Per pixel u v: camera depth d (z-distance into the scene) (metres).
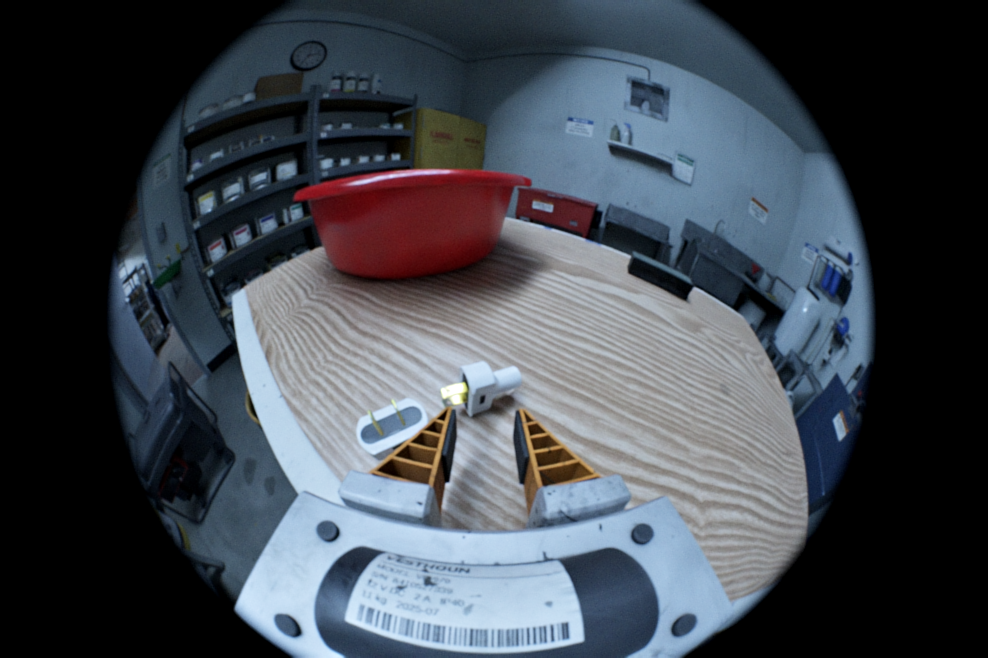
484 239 0.296
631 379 0.184
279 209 1.054
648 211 1.781
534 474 0.064
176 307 0.406
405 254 0.243
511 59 1.349
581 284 0.325
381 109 1.284
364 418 0.097
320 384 0.146
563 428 0.145
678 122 1.027
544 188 2.248
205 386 0.684
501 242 0.437
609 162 1.719
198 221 0.351
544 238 0.499
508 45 1.191
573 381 0.179
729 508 0.065
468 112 2.033
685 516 0.077
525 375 0.181
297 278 0.275
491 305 0.255
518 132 1.973
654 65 0.702
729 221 1.246
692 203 1.441
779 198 0.618
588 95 1.348
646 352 0.216
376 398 0.148
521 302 0.266
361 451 0.114
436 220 0.226
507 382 0.144
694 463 0.110
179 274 0.388
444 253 0.264
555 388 0.173
